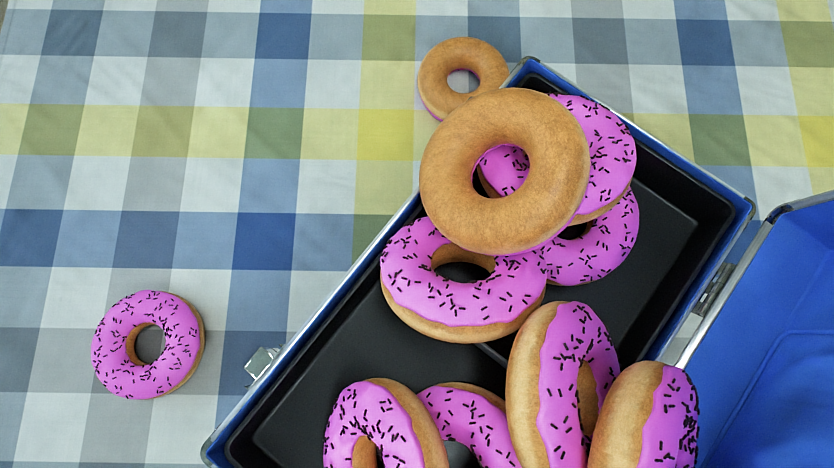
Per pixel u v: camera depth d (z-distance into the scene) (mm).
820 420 227
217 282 488
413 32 559
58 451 450
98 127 528
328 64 548
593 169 291
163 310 447
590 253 320
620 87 543
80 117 531
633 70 548
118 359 439
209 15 563
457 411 270
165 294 456
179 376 438
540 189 251
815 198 287
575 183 250
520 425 219
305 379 333
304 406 329
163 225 502
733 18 565
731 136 529
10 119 530
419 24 562
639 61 551
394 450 245
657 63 551
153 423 456
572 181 249
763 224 314
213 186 513
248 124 530
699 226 359
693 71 548
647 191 367
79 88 540
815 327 278
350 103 537
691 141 528
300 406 329
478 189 367
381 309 345
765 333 296
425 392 290
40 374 466
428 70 508
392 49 553
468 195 274
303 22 561
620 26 562
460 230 268
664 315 307
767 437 245
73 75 544
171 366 436
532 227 252
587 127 310
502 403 273
